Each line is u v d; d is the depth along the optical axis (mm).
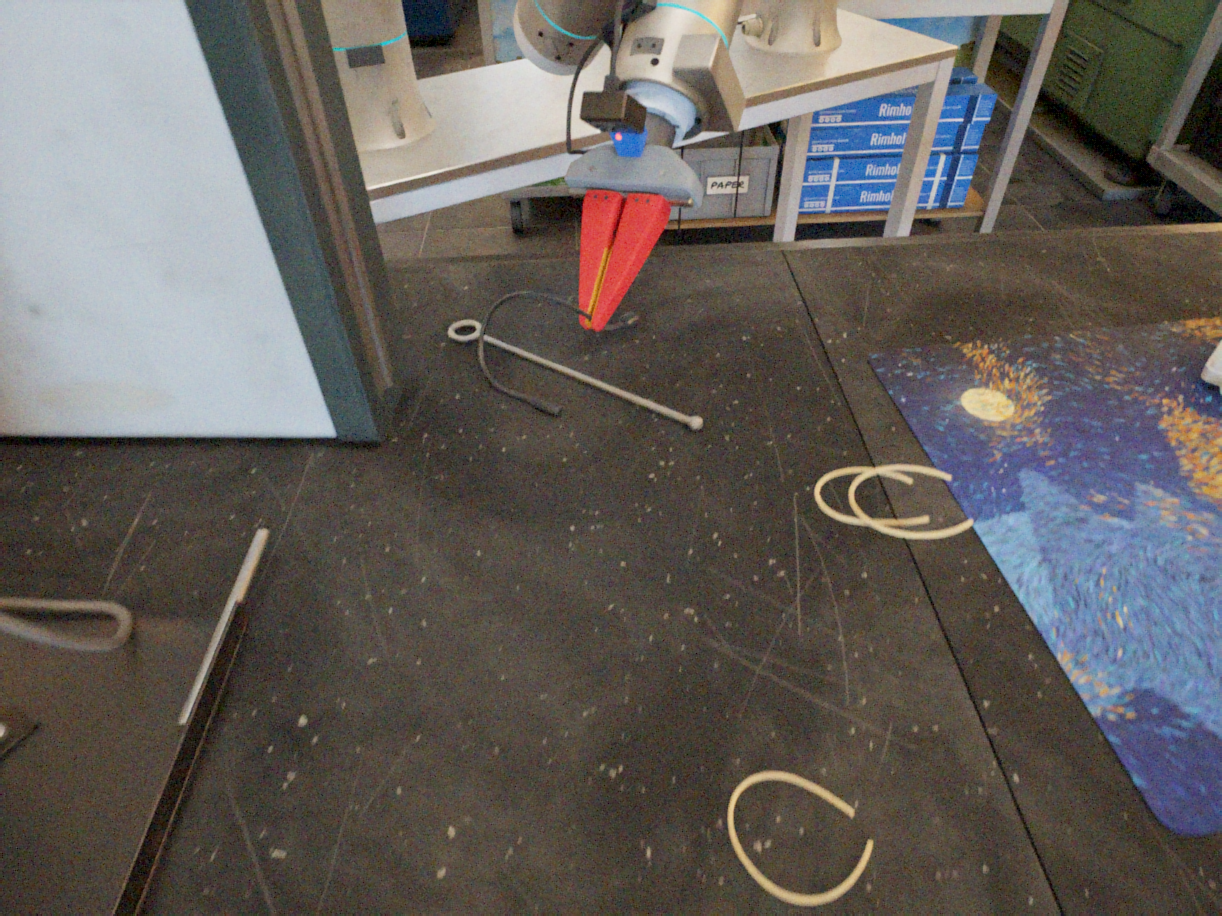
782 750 442
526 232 2551
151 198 492
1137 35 2536
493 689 475
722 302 782
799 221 2172
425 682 479
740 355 716
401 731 456
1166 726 444
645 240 683
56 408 618
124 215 501
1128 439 619
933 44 1274
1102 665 473
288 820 420
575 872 398
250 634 508
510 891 392
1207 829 402
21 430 637
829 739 446
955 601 513
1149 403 650
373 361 610
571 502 587
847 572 532
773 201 2253
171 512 590
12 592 538
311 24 493
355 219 573
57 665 476
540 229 2564
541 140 1018
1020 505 571
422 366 717
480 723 459
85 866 390
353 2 900
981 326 740
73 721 448
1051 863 394
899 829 409
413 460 625
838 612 509
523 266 844
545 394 682
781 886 390
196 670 471
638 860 401
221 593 533
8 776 425
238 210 496
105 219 503
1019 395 662
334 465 623
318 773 439
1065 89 2901
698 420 634
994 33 2125
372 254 610
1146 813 411
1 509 597
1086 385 669
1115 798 417
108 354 579
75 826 405
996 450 614
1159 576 521
